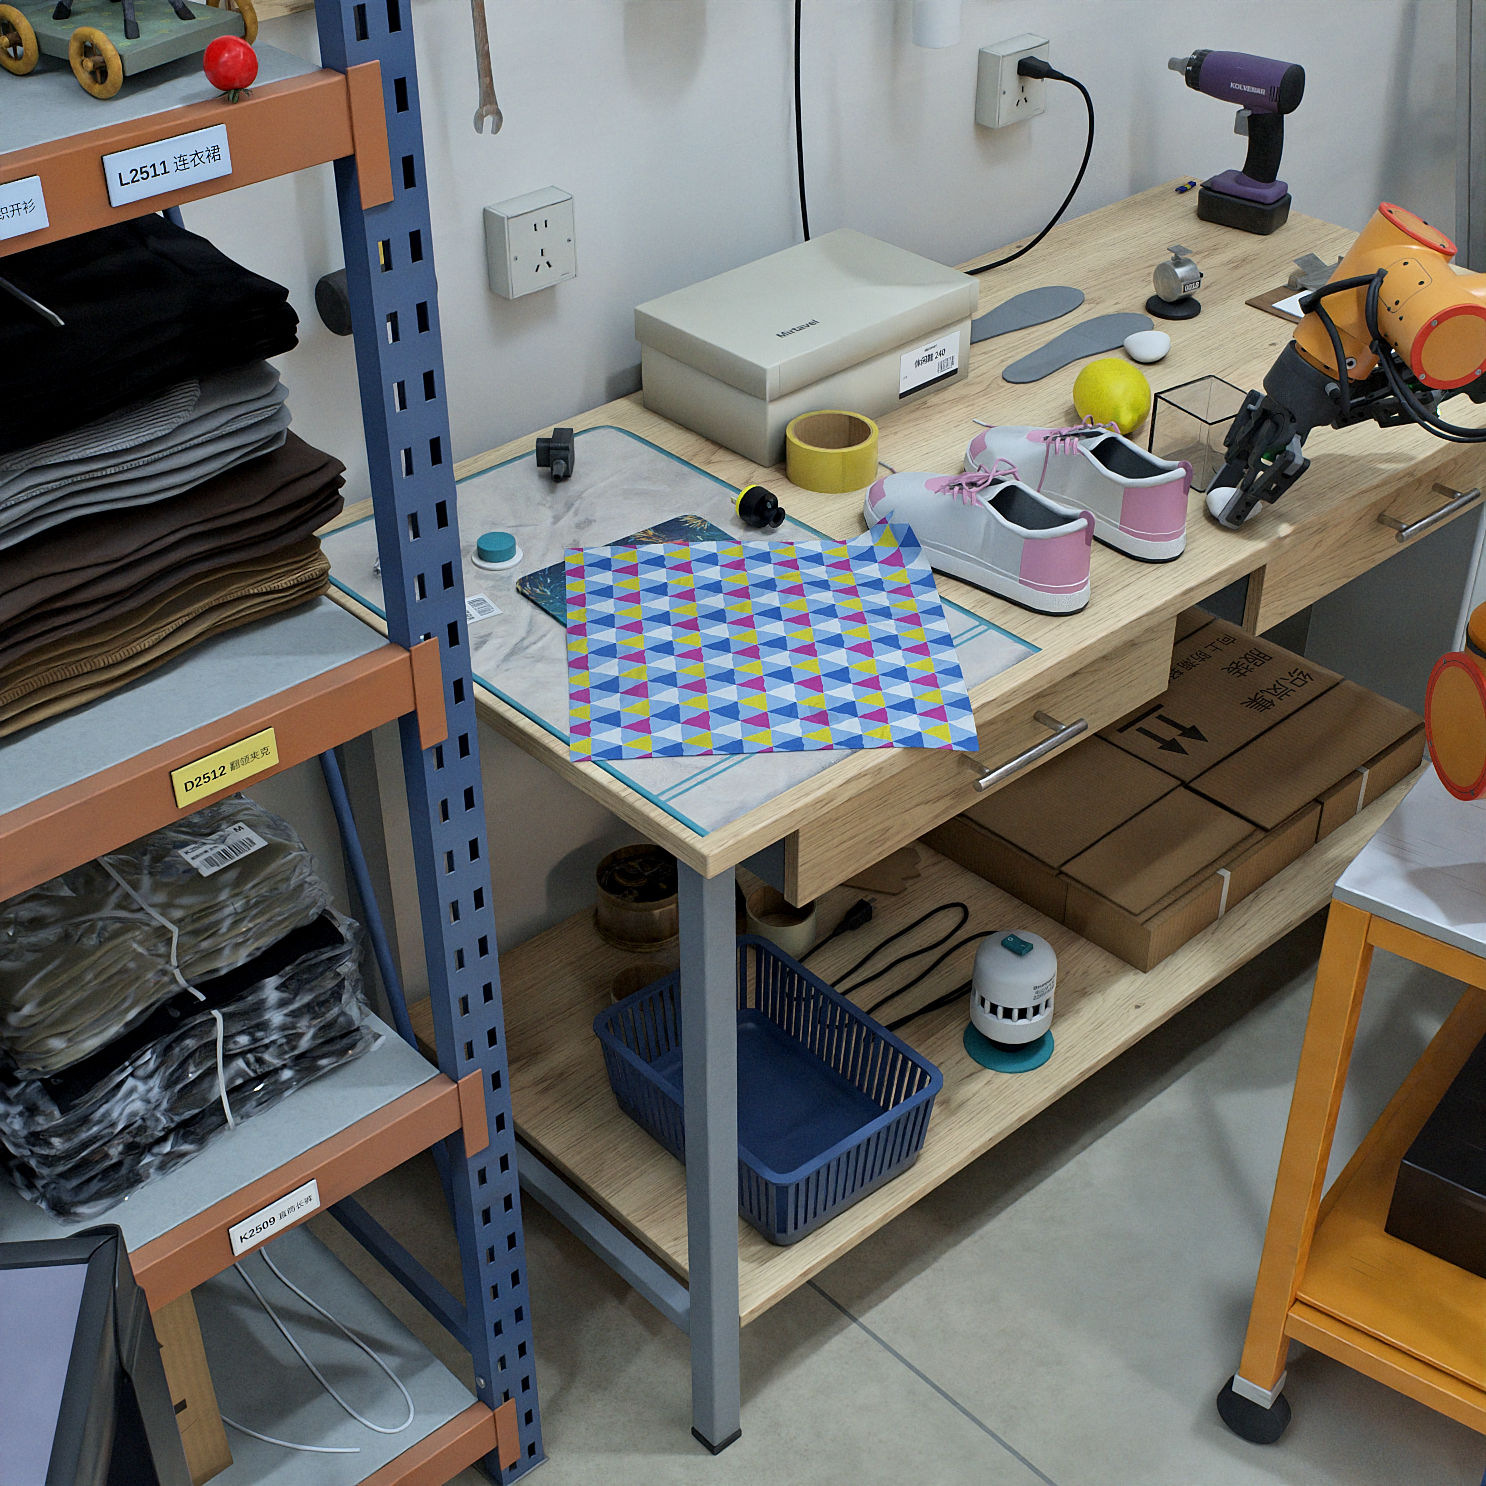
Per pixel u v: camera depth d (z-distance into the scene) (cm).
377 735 231.8
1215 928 256.3
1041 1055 238.4
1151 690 211.3
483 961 178.5
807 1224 216.3
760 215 237.0
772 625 193.6
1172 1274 237.0
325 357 206.1
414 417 149.0
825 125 237.8
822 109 236.4
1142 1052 265.2
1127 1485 215.3
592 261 223.5
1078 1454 218.3
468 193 209.1
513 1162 193.1
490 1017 182.2
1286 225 269.0
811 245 236.1
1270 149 262.0
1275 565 217.3
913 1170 225.2
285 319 148.5
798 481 215.3
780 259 233.1
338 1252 240.2
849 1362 227.6
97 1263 101.2
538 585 199.6
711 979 182.2
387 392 146.5
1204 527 208.5
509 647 191.9
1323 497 213.2
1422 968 277.5
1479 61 297.1
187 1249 169.5
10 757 147.9
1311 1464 217.1
